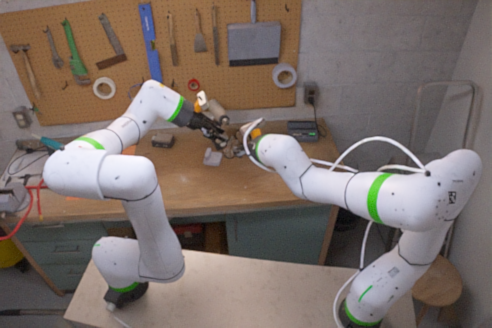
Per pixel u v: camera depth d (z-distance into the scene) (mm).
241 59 1691
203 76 1765
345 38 1709
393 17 1645
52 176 794
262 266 1305
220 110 1667
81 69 1622
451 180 720
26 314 1996
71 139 1925
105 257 1066
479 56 1646
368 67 1829
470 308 1824
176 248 1019
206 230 2269
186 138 1899
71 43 1540
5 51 1574
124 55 1624
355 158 2272
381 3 1593
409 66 1840
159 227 917
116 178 785
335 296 1200
